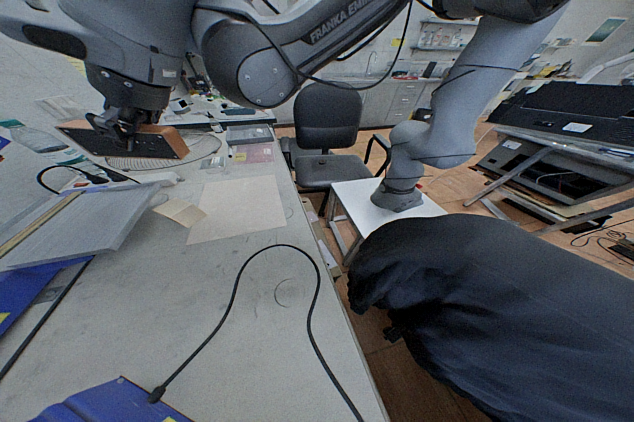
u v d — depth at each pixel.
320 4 0.144
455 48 2.432
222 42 0.143
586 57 3.365
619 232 1.175
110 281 0.288
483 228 0.192
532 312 0.136
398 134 0.474
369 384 0.197
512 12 0.228
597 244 1.104
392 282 0.299
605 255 1.041
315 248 0.341
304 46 0.166
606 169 0.793
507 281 0.148
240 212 0.419
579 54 3.265
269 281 0.289
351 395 0.191
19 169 0.455
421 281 0.272
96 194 0.381
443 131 0.363
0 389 0.193
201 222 0.392
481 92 0.309
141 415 0.159
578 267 0.132
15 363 0.210
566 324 0.123
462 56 0.302
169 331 0.235
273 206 0.437
